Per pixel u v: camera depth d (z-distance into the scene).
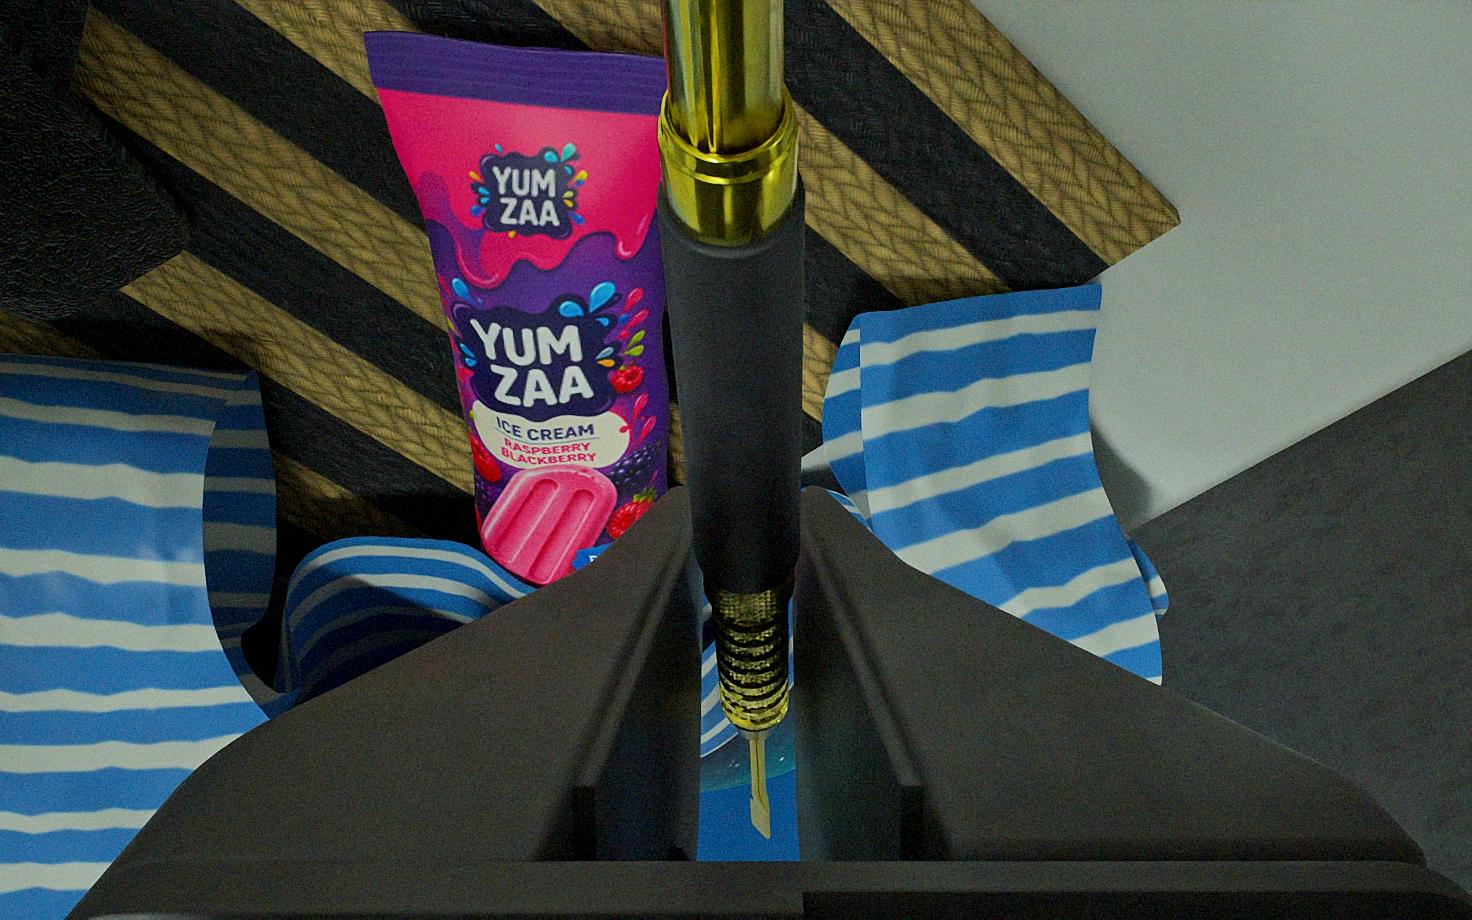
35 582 0.346
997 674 0.099
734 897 0.071
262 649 0.479
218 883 0.072
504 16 0.330
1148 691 0.096
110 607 0.348
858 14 0.333
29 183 0.341
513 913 0.070
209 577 0.430
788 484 0.114
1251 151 0.369
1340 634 0.819
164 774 0.370
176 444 0.350
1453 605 0.786
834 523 0.137
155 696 0.361
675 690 0.123
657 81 0.313
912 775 0.085
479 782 0.083
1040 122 0.355
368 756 0.087
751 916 0.069
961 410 0.386
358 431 0.415
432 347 0.395
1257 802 0.080
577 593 0.117
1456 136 0.368
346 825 0.078
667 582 0.121
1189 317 0.405
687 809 0.132
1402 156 0.372
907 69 0.344
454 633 0.108
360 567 0.425
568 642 0.106
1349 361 0.419
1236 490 0.899
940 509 0.385
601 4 0.329
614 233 0.330
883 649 0.104
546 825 0.078
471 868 0.074
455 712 0.093
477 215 0.331
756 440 0.106
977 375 0.385
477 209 0.330
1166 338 0.410
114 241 0.354
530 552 0.405
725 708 0.154
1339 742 0.794
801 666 0.137
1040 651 0.104
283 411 0.408
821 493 0.148
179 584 0.348
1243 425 0.435
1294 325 0.409
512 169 0.325
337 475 0.426
